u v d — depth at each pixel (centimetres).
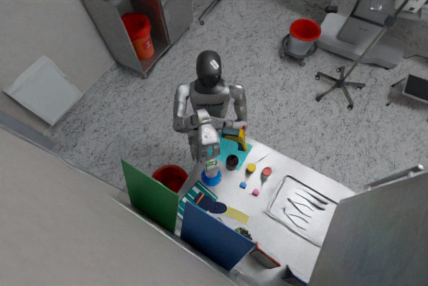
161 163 212.0
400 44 249.5
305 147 215.1
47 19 173.6
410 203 33.9
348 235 45.4
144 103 240.3
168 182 202.1
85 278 16.3
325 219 103.6
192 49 270.8
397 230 33.5
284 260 97.3
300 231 101.7
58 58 195.6
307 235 101.0
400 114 227.4
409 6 161.3
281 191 109.3
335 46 251.2
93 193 60.0
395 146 213.4
